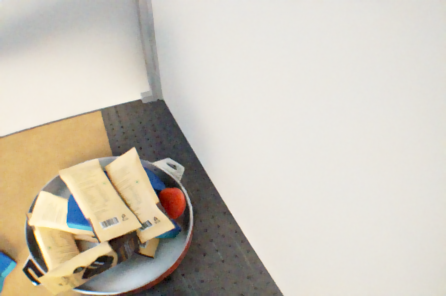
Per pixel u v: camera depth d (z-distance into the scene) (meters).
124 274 0.454
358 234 0.215
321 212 0.259
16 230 0.492
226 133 0.428
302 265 0.336
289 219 0.329
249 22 0.257
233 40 0.301
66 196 0.563
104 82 0.728
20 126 0.704
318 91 0.207
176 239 0.512
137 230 0.443
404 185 0.159
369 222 0.199
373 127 0.169
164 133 0.724
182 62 0.513
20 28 0.506
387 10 0.126
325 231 0.262
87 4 0.542
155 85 0.783
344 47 0.167
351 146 0.195
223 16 0.300
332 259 0.265
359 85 0.168
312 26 0.185
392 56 0.137
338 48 0.172
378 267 0.200
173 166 0.585
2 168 0.606
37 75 0.619
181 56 0.506
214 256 0.497
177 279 0.461
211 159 0.560
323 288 0.301
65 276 0.342
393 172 0.165
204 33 0.368
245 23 0.265
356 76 0.167
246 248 0.511
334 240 0.252
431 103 0.125
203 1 0.333
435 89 0.120
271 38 0.236
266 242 0.433
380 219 0.187
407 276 0.170
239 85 0.329
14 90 0.615
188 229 0.525
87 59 0.652
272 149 0.310
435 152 0.131
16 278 0.416
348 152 0.200
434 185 0.137
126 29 0.636
